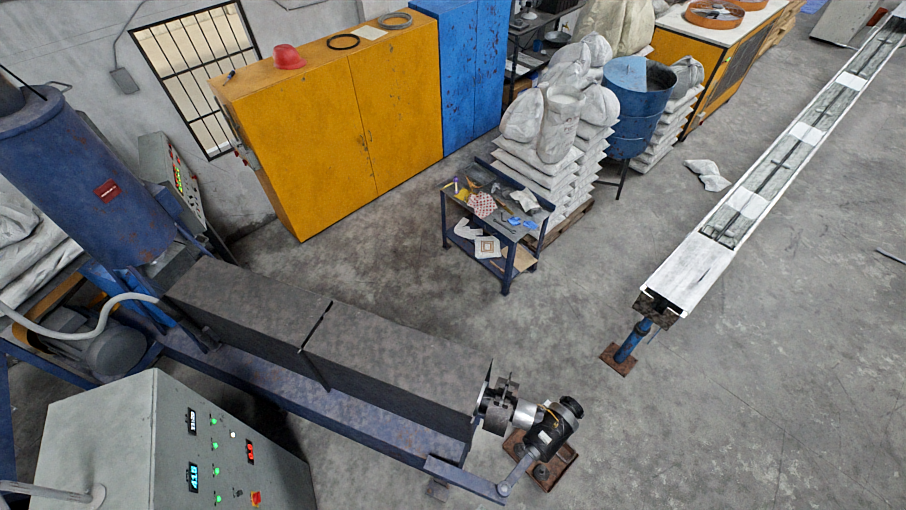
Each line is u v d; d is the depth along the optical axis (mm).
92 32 2609
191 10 2903
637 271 3962
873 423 3027
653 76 3924
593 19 4276
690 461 2893
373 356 2106
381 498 2788
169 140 3299
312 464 2932
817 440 2962
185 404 1556
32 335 2669
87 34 2598
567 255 4106
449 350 2118
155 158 2853
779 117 5569
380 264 4081
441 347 2130
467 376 2028
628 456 2923
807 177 4780
